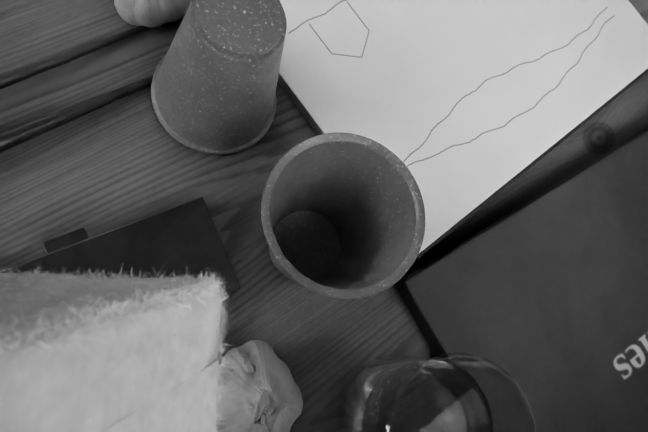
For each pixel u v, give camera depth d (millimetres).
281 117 394
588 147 447
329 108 390
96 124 363
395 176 295
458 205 396
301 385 356
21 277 70
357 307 375
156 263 334
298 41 396
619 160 427
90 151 359
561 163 438
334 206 359
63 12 375
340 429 355
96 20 379
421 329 378
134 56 379
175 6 358
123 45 379
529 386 369
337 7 410
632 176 426
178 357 59
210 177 373
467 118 414
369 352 370
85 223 348
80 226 347
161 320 56
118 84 373
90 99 356
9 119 352
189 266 338
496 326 373
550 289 389
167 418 57
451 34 427
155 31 387
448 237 402
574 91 442
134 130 368
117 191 357
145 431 53
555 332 382
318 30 402
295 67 391
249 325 357
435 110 409
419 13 425
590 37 457
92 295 57
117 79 373
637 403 384
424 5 428
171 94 337
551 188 416
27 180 346
